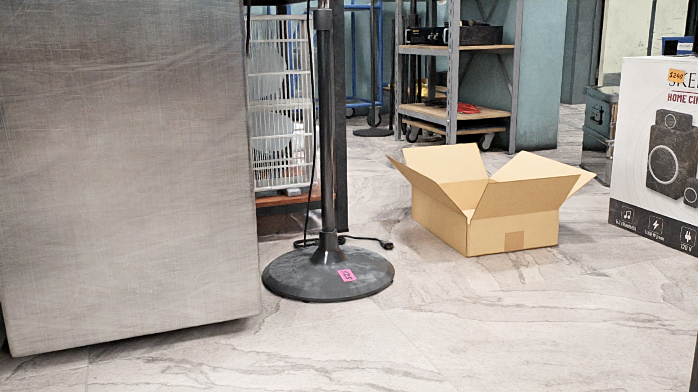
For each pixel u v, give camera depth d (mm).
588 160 2540
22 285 1053
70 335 1102
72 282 1081
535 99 2944
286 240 1790
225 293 1187
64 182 1036
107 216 1075
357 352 1159
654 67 1658
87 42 997
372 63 3497
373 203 2156
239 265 1183
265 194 1821
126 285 1116
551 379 1058
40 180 1023
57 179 1031
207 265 1161
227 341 1209
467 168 2030
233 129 1115
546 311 1312
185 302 1163
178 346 1193
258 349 1177
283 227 1909
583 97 4806
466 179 2010
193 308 1172
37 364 1137
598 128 2409
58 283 1073
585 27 4653
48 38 976
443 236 1751
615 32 4702
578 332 1219
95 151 1042
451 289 1432
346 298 1370
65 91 1003
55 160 1023
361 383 1057
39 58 979
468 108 2967
